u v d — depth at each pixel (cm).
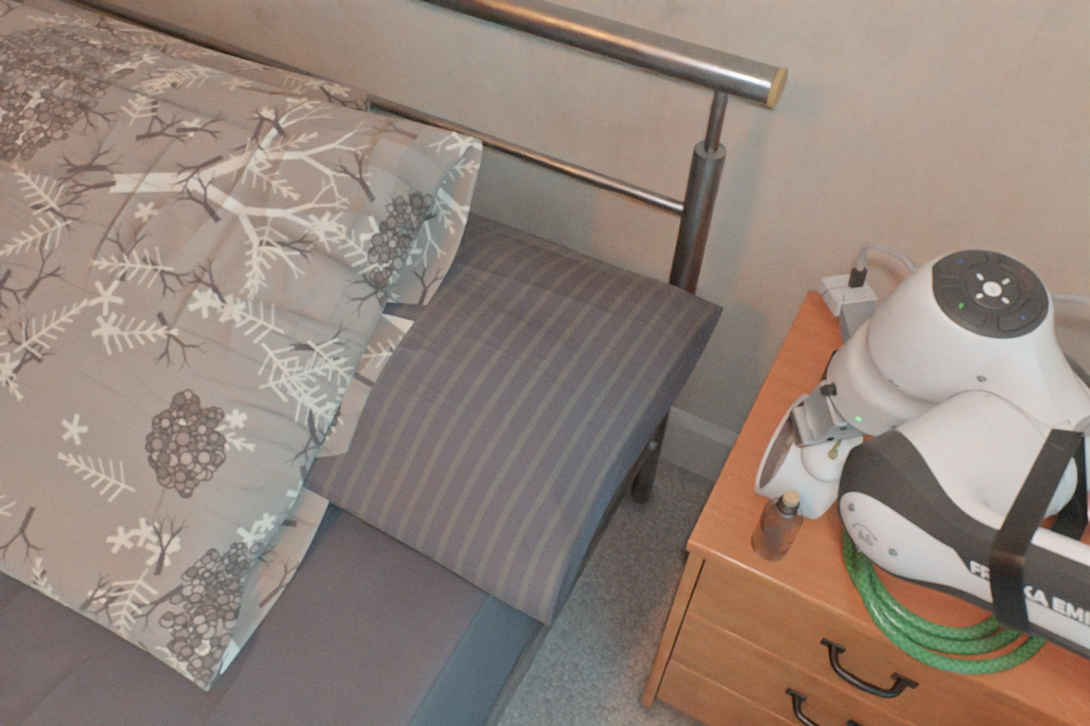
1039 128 87.1
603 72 108.3
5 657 81.0
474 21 112.7
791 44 93.7
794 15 91.4
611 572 144.1
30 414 84.2
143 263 84.3
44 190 88.0
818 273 113.6
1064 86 83.3
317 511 88.1
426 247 96.6
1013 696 78.3
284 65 120.4
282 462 85.3
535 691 131.2
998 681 78.9
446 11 113.8
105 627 83.0
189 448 82.2
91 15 121.1
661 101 107.0
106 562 80.0
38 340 84.6
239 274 84.2
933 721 90.9
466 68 118.9
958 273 52.9
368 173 86.0
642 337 97.4
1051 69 82.8
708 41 98.3
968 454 51.5
